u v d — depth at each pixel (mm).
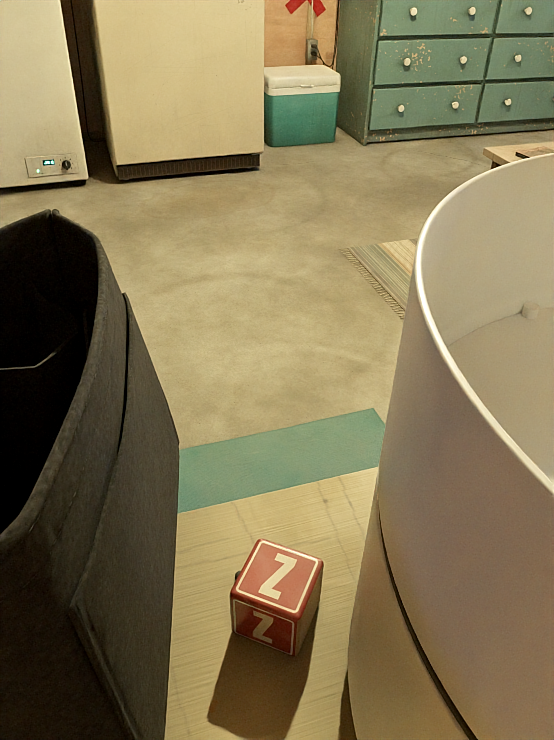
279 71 3262
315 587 324
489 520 136
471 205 251
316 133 3388
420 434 168
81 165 2787
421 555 175
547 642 127
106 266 301
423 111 3387
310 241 2452
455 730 173
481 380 281
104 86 2585
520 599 131
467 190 241
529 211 285
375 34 3074
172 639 336
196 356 1829
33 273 363
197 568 372
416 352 171
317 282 2193
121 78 2577
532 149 1972
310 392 1708
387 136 3443
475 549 144
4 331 369
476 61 3307
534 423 258
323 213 2671
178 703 308
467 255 270
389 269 2270
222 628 341
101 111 3158
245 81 2742
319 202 2767
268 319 1996
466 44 3232
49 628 194
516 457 123
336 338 1919
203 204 2721
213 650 331
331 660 328
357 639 271
